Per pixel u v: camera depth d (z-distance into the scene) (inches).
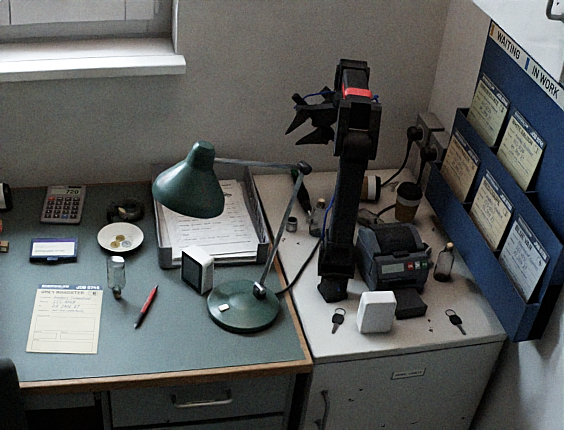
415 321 68.79
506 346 70.67
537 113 63.13
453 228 74.08
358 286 71.94
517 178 65.92
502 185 66.98
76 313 65.53
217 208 56.41
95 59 72.80
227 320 65.87
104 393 62.74
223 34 74.83
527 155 64.57
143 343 63.71
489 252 67.23
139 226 76.05
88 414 92.58
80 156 79.30
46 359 61.06
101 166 80.57
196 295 69.00
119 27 76.30
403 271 69.90
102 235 73.37
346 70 68.52
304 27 76.22
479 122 72.21
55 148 78.08
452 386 71.21
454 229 73.87
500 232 66.97
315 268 73.46
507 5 55.89
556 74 50.42
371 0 75.94
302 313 68.41
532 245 62.24
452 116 79.50
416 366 68.09
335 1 75.22
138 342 63.74
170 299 68.26
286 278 72.42
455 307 70.71
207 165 55.67
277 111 81.31
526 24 53.56
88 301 66.87
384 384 68.60
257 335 65.75
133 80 75.62
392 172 88.04
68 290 67.70
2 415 55.44
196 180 55.43
